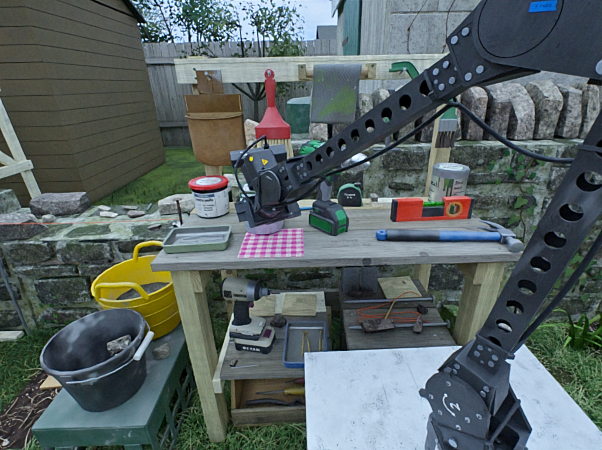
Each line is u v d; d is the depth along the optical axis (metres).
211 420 0.954
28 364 1.302
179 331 1.121
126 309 0.949
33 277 1.403
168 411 0.942
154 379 0.939
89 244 1.326
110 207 1.673
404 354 0.630
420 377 0.580
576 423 0.497
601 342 1.307
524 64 0.230
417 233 0.764
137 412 0.844
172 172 4.186
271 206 0.583
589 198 0.243
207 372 0.871
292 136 1.469
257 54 5.143
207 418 0.950
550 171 1.223
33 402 1.141
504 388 0.362
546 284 0.283
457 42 0.269
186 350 1.096
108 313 0.951
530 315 0.301
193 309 0.781
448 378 0.365
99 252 1.339
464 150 1.196
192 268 0.709
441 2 1.385
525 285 0.325
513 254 0.712
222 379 0.886
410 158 1.209
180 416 1.081
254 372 0.883
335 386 0.566
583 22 0.201
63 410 0.854
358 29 2.065
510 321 0.317
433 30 1.429
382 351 0.638
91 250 1.330
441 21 1.415
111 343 0.935
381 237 0.773
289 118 3.331
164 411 0.917
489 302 0.792
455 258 0.713
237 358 0.930
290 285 1.431
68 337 0.889
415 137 1.332
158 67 5.189
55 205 1.565
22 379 1.236
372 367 0.602
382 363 0.611
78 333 0.912
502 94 1.236
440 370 0.391
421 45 1.452
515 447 0.372
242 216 0.730
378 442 0.477
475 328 0.826
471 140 1.280
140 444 0.847
